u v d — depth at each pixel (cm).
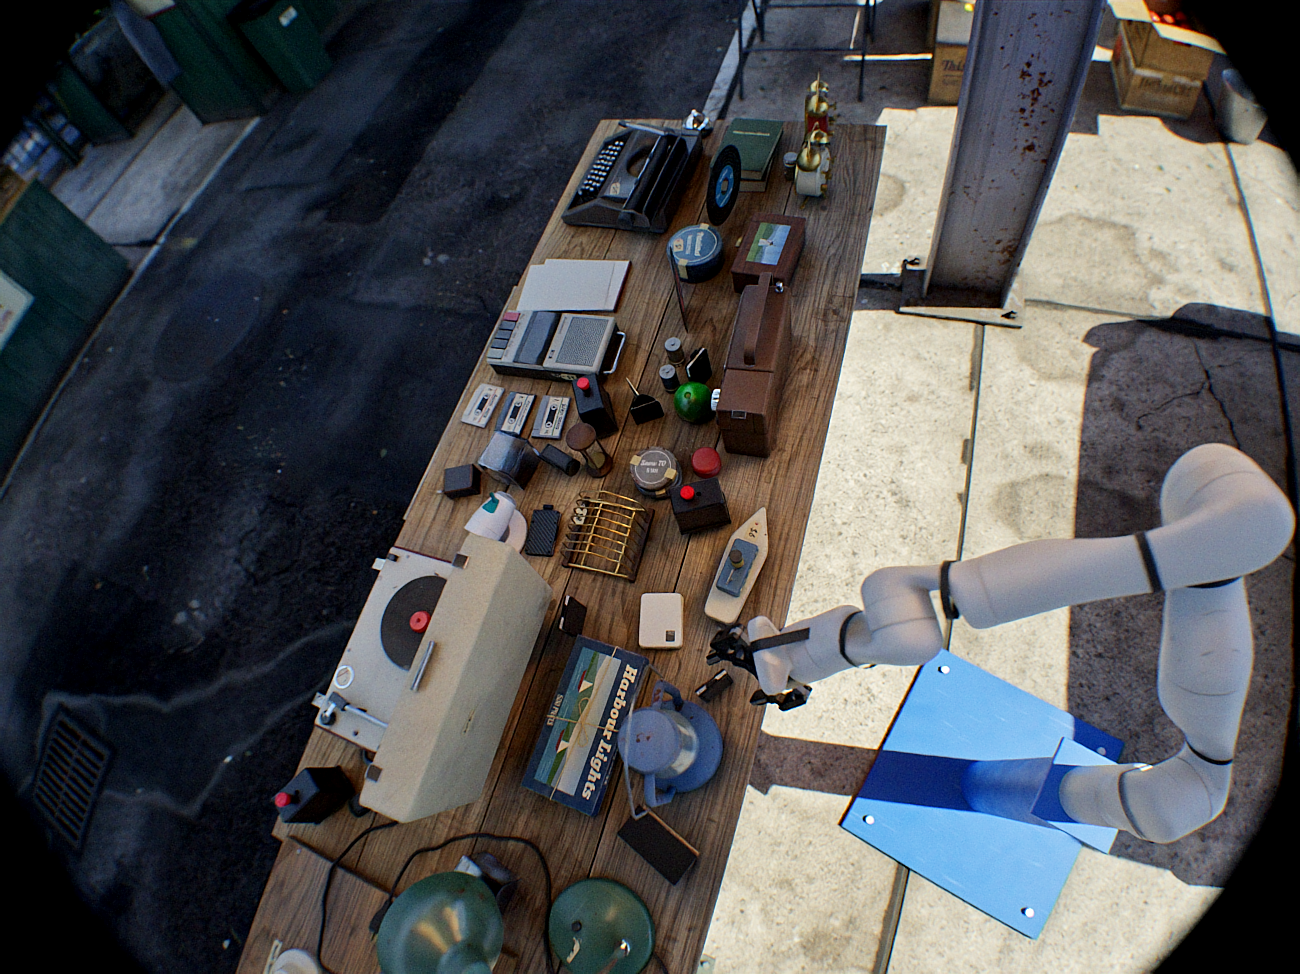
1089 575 51.9
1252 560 45.2
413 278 274.3
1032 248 209.2
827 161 133.3
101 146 468.2
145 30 333.0
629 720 67.1
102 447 279.1
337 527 223.5
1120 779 70.9
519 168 292.4
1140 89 217.5
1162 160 213.7
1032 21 124.1
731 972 139.3
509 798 97.8
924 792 146.5
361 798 66.1
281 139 368.9
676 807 92.0
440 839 97.1
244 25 346.5
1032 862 133.8
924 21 279.6
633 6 341.0
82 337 323.2
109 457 274.3
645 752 73.4
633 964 81.7
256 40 357.0
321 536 223.4
